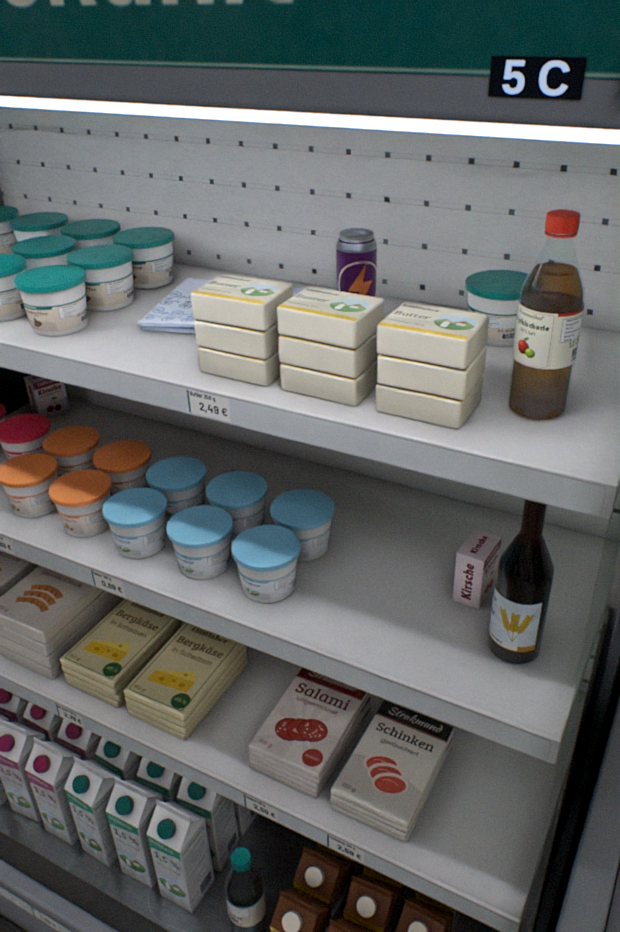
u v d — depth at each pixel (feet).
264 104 1.985
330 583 3.777
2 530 4.214
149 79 2.106
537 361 2.703
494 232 3.531
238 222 4.153
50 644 4.638
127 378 3.268
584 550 3.931
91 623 4.934
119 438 5.006
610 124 1.641
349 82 1.855
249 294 3.021
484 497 4.248
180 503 4.141
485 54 1.686
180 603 3.693
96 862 4.928
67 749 4.907
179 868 4.425
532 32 1.624
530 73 1.660
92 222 4.328
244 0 1.879
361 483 4.494
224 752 4.286
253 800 4.056
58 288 3.477
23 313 3.839
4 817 5.210
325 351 2.899
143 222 4.452
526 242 3.485
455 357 2.657
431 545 4.000
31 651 4.706
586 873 3.245
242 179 4.015
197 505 4.213
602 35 1.569
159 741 4.360
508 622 3.197
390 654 3.379
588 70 1.609
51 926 4.574
